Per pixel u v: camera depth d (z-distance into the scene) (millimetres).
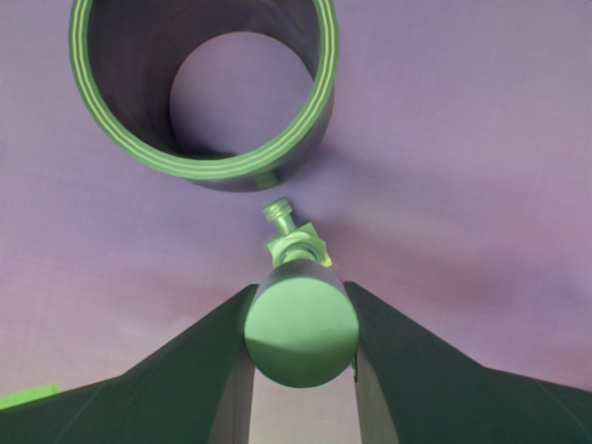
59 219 182
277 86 179
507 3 177
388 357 62
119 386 56
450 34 178
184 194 181
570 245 184
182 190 181
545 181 182
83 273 183
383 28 177
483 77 179
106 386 56
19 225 182
